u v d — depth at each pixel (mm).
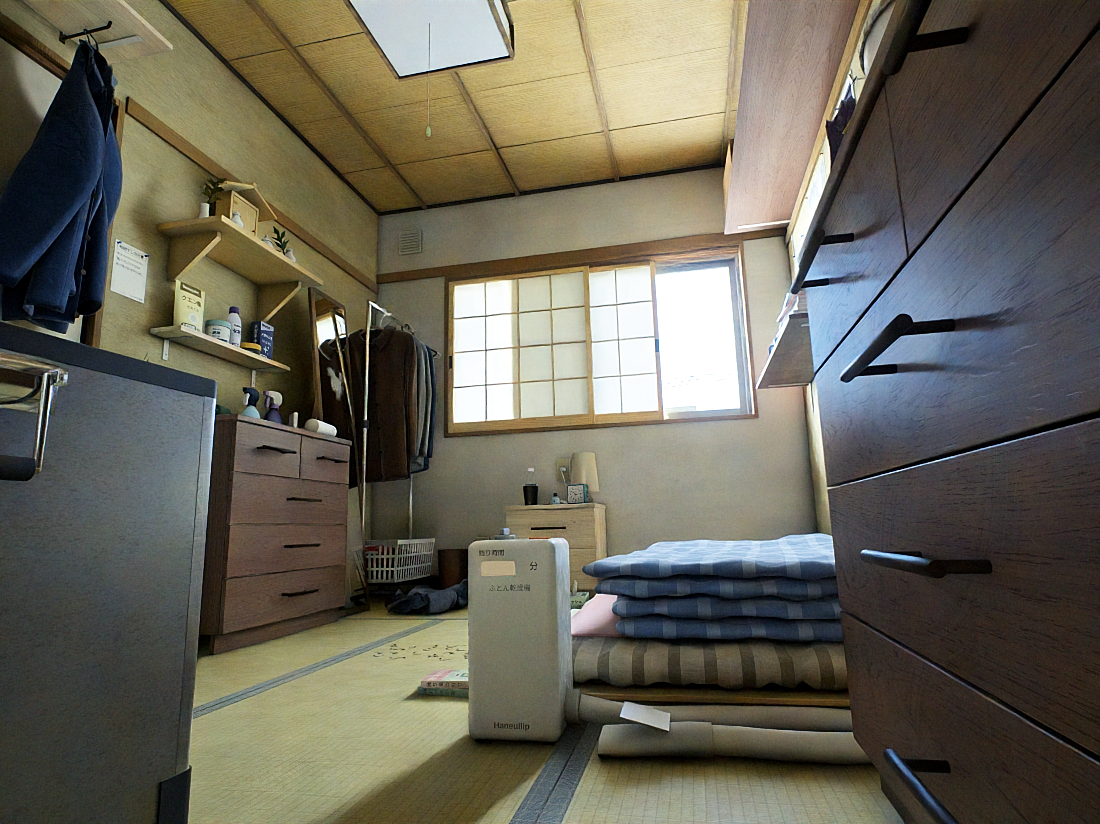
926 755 550
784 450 3151
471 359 3636
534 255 3623
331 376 2882
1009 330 363
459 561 3231
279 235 2750
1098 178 279
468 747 1007
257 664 1708
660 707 1055
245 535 1985
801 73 2148
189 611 735
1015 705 386
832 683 1144
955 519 456
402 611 2631
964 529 442
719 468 3204
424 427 3208
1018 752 386
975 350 407
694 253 3461
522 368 3558
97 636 628
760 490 3142
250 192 2573
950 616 477
